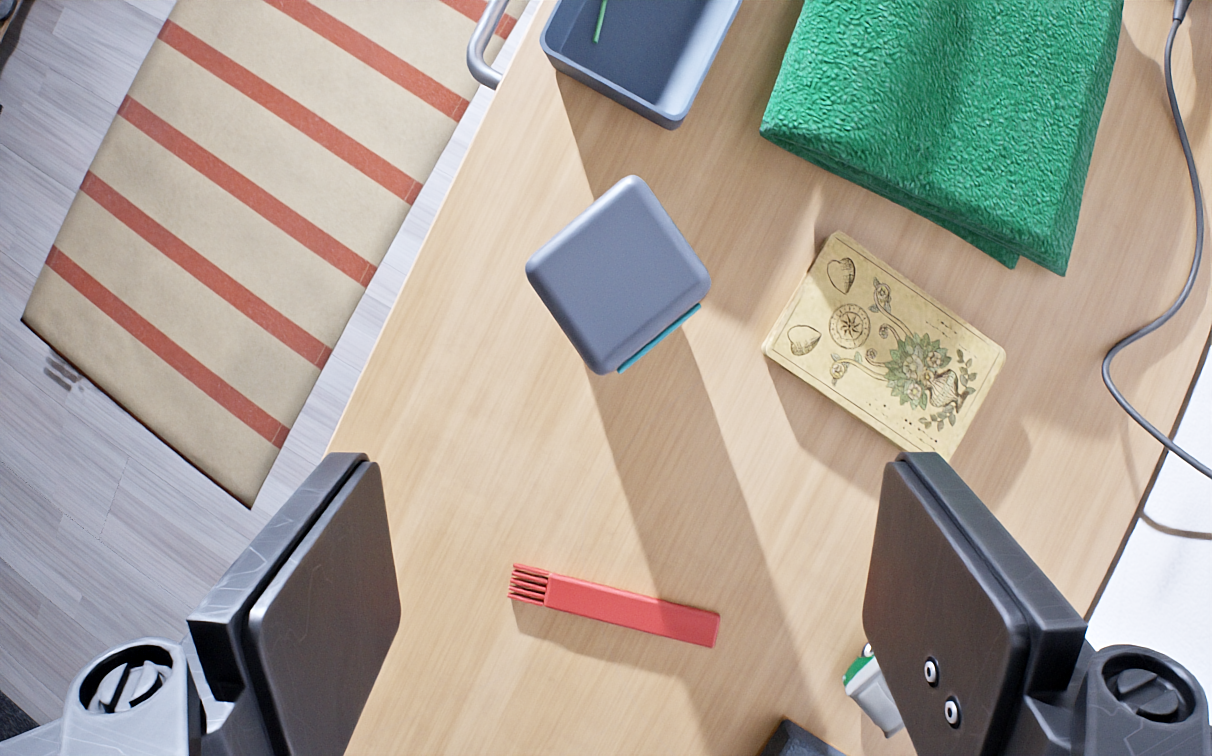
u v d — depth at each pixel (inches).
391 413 12.29
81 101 48.66
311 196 47.53
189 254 48.14
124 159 48.35
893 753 11.88
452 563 12.27
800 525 11.91
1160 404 11.49
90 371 48.78
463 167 12.14
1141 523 11.52
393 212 47.22
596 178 12.01
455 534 12.26
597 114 11.99
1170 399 11.48
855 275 11.40
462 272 12.17
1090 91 10.66
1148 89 11.40
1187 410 11.51
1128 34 11.40
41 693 49.79
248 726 2.55
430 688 12.33
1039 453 11.65
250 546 2.94
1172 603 9.98
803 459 11.89
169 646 2.46
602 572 12.12
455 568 12.27
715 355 11.95
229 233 47.93
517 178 12.09
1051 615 2.35
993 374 11.29
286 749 2.74
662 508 12.04
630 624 11.90
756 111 11.83
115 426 48.86
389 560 4.06
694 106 11.89
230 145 47.83
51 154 48.89
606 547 12.11
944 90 10.71
